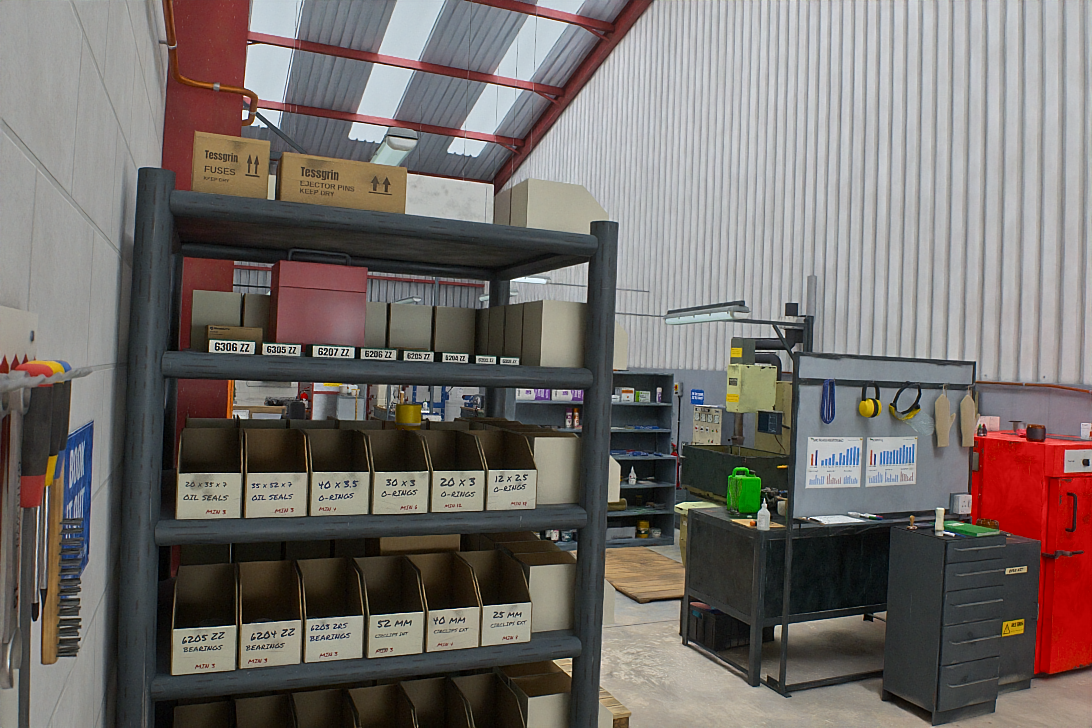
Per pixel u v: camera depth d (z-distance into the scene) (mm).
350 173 1595
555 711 1802
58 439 622
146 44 1644
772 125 9130
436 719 1867
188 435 1654
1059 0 5958
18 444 537
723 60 10080
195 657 1456
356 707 1784
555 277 14719
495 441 1921
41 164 734
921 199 7133
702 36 10560
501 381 1680
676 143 11040
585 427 1774
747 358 7232
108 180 1201
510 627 1703
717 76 10234
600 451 1761
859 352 7810
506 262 2245
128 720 1394
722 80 10079
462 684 1882
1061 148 5941
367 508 1586
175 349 2055
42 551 651
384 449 1811
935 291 6956
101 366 1231
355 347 1674
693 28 10747
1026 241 6163
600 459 1761
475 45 13154
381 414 15431
